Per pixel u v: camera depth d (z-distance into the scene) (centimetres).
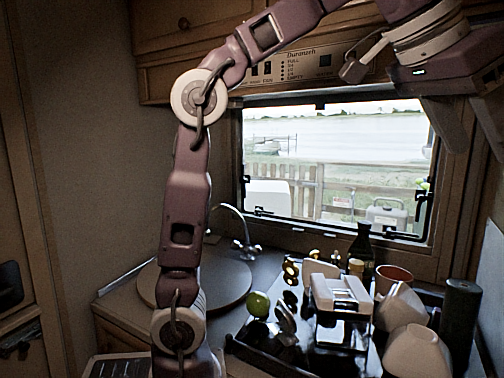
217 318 76.6
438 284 85.3
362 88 71.9
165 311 40.5
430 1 28.2
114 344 84.2
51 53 69.8
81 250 81.9
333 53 60.5
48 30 68.7
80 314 83.6
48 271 73.9
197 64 80.5
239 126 118.6
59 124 73.1
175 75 85.6
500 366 53.9
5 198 64.9
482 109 29.6
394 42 31.6
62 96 73.1
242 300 83.6
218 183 126.5
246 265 98.6
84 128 79.1
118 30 85.4
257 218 116.8
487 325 62.2
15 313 69.2
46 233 72.7
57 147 73.2
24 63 64.8
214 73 32.7
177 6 77.9
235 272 94.5
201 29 74.3
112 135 87.2
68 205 77.3
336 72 60.9
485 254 68.0
